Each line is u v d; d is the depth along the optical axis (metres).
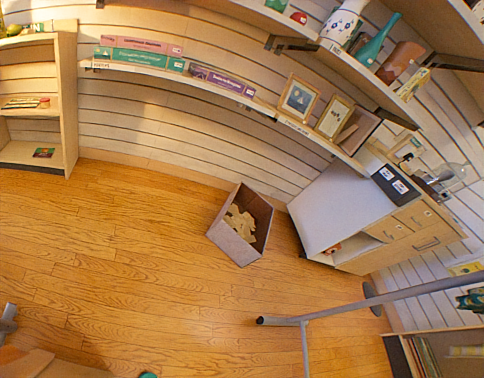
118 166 1.300
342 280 0.727
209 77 0.490
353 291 0.656
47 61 0.795
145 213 1.065
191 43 0.543
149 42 0.464
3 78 0.901
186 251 0.928
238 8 0.270
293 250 0.911
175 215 1.062
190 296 0.793
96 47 0.517
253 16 0.276
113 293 0.814
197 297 0.788
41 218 1.039
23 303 0.781
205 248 0.937
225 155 0.988
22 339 0.693
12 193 1.148
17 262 0.891
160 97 0.832
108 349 0.678
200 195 1.166
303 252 0.897
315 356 0.502
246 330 0.670
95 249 0.936
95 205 1.093
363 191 0.407
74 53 0.695
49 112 0.818
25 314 0.754
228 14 0.358
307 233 0.815
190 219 1.047
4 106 0.886
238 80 0.486
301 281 0.776
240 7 0.257
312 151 0.653
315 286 0.741
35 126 1.198
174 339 0.688
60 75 0.643
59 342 0.693
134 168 1.293
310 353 0.521
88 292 0.816
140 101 0.896
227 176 1.101
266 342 0.617
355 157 0.438
